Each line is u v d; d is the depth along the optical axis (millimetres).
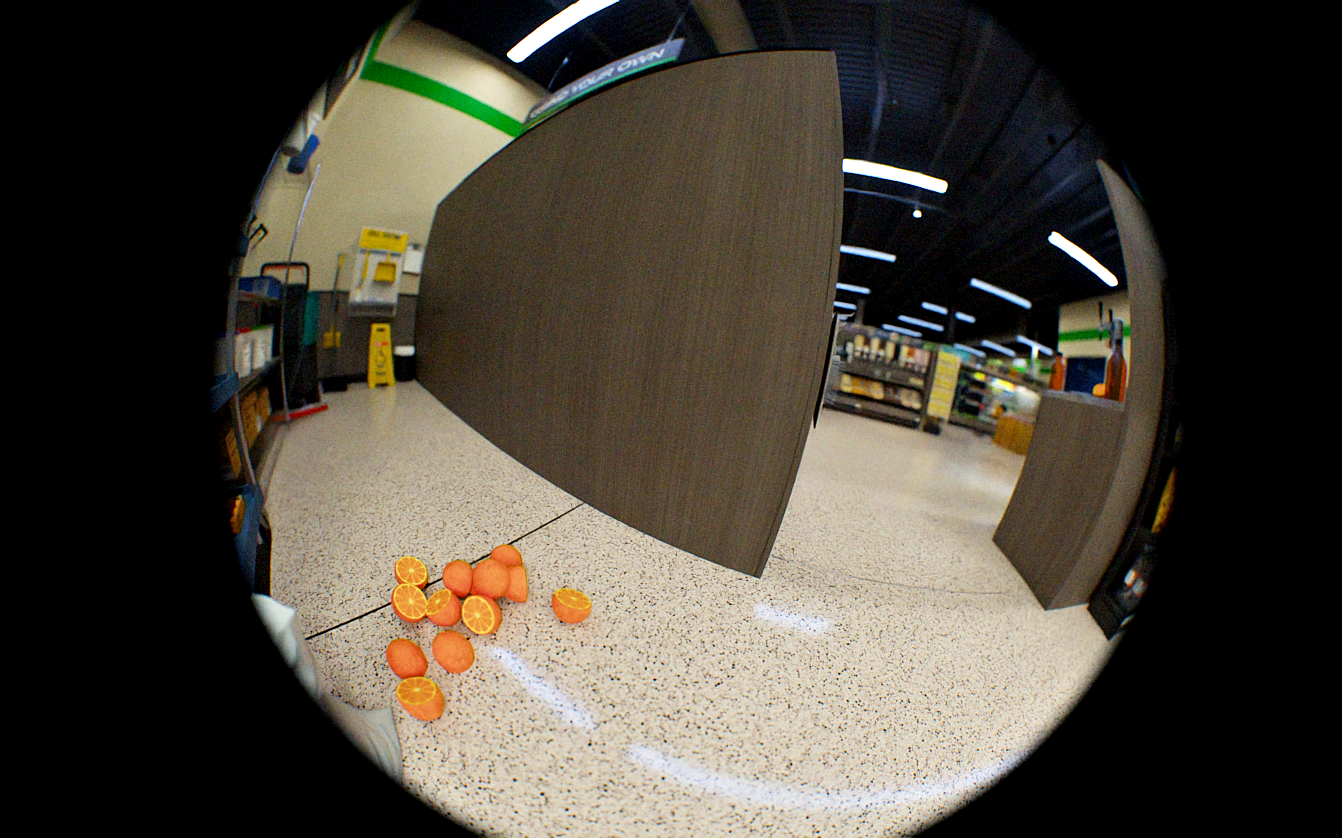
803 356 670
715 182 694
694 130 689
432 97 897
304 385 607
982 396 6126
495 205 1180
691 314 775
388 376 1666
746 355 727
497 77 1377
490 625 375
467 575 455
